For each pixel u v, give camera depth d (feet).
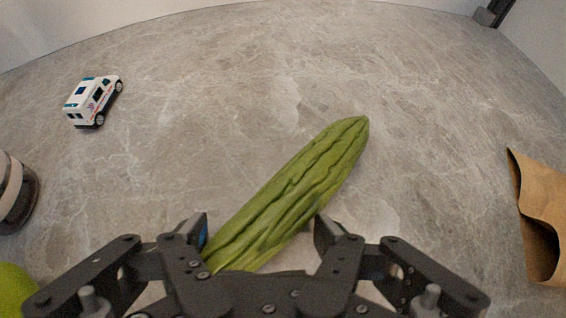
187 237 0.329
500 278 0.423
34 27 0.747
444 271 0.213
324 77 0.765
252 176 0.566
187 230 0.342
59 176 0.530
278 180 0.435
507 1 1.083
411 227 0.507
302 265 0.462
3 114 0.661
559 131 0.742
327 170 0.446
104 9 0.855
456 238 0.489
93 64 0.811
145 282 0.279
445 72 0.854
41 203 0.480
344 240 0.322
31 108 0.677
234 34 0.896
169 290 0.227
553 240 0.461
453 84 0.814
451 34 1.087
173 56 0.815
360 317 0.164
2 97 0.722
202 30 0.918
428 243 0.485
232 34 0.896
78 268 0.182
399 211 0.529
